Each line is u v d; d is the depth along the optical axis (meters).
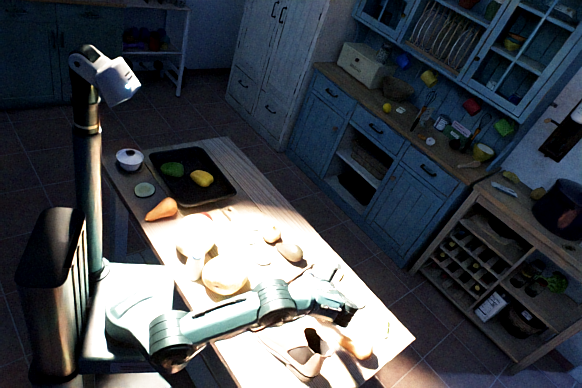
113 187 1.504
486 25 2.251
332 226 3.029
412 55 2.895
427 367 2.342
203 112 3.665
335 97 2.967
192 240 1.257
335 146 3.086
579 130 2.208
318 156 3.260
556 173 2.416
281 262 1.423
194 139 3.310
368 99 2.797
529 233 2.213
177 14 3.579
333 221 3.076
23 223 2.221
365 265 2.822
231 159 1.817
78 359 0.882
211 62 4.162
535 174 2.503
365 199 3.267
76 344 0.901
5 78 2.683
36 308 0.727
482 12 2.482
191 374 1.669
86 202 0.862
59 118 2.980
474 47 2.528
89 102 0.714
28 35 2.600
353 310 1.002
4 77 2.675
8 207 2.268
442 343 2.511
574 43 1.972
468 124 2.715
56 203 2.393
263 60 3.380
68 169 2.627
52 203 2.384
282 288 0.877
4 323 1.807
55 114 2.999
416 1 2.510
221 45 4.098
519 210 2.263
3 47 2.557
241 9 3.961
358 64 2.948
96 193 0.859
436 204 2.559
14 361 1.708
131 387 1.551
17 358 1.719
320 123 3.152
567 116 2.287
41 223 0.780
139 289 0.968
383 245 2.972
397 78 2.984
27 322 0.761
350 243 2.947
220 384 1.676
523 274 2.356
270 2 3.157
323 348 1.103
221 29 3.971
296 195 3.174
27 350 1.754
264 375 1.116
